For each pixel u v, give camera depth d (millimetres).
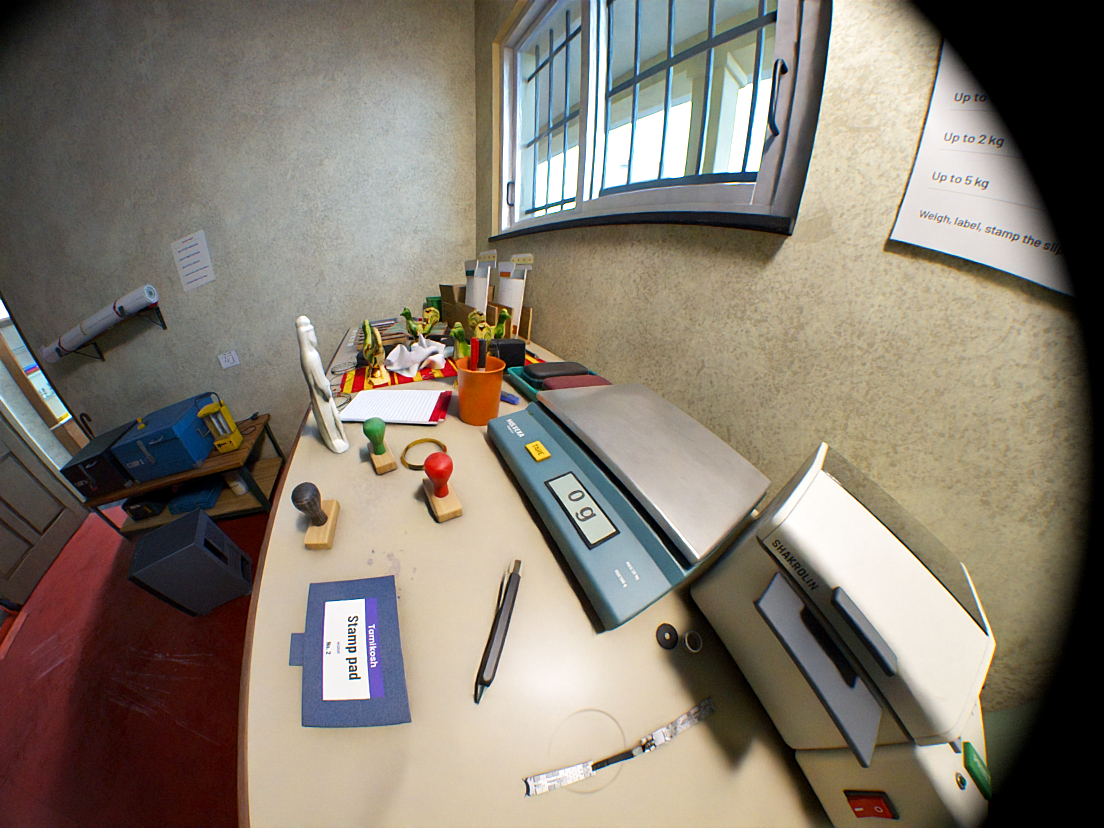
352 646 154
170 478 824
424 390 500
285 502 282
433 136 655
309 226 788
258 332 1003
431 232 978
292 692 128
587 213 447
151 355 778
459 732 119
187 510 1031
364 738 111
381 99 484
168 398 954
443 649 168
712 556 203
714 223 191
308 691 122
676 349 356
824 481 82
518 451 307
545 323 747
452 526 262
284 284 915
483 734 118
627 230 352
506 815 72
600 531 208
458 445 369
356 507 281
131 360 723
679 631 153
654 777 72
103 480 648
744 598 114
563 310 644
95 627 451
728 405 282
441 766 100
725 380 278
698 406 340
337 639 156
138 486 765
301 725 110
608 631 168
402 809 75
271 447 1432
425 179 794
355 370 625
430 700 137
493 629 176
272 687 127
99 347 574
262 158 503
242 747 85
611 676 139
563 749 104
